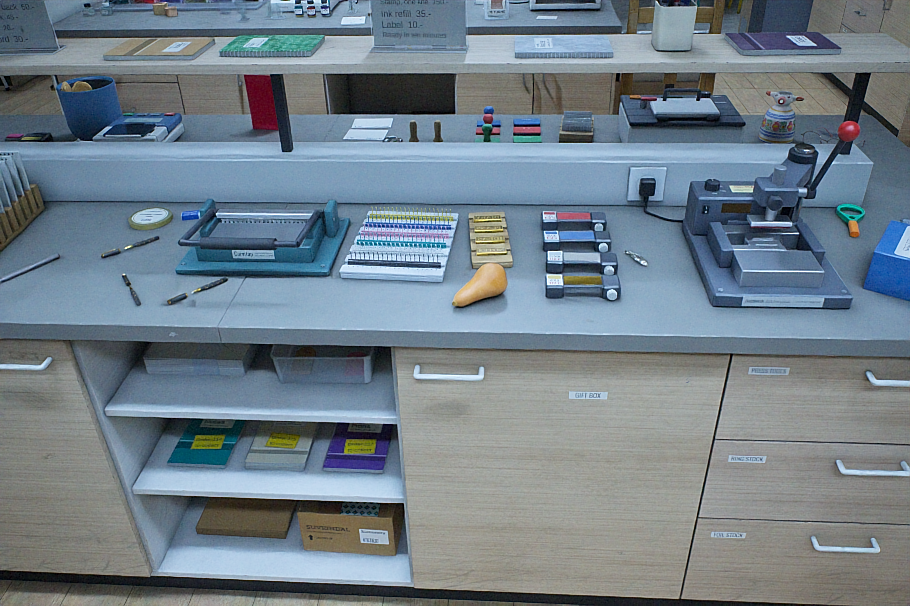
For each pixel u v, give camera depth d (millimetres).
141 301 1551
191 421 1979
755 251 1534
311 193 1903
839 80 5407
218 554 1990
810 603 1822
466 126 2355
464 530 1762
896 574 1749
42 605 2007
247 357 1776
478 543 1783
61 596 2030
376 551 1970
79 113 2234
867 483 1605
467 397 1550
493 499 1702
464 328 1446
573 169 1824
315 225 1667
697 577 1797
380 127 2361
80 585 2057
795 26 5915
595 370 1492
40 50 1822
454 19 1711
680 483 1639
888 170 2011
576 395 1528
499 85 3569
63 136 2363
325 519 1923
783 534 1702
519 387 1527
